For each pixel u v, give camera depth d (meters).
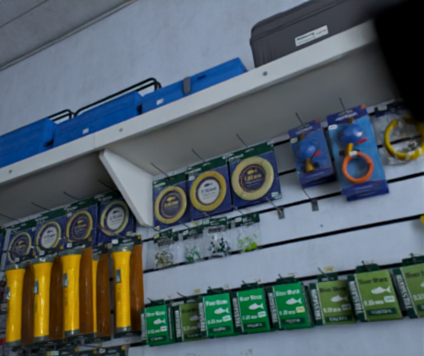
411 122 0.072
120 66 1.932
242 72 1.172
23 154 1.520
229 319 1.090
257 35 1.169
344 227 1.115
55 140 1.470
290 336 1.077
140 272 1.332
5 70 2.443
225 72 1.181
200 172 1.384
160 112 1.202
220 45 1.658
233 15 1.686
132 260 1.352
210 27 1.728
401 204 1.069
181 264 1.339
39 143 1.501
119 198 1.526
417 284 0.906
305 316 1.004
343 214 1.130
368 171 1.062
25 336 1.399
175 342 1.190
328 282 1.023
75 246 1.390
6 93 2.337
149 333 1.197
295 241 1.180
